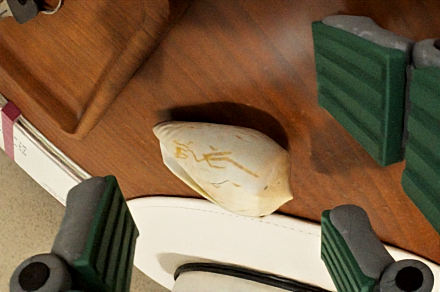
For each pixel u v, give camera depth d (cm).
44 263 5.5
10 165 34.5
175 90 12.6
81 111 15.5
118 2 9.9
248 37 9.5
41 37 13.0
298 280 19.8
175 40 10.8
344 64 5.9
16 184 34.4
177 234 22.7
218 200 10.9
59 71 14.3
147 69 12.4
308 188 13.4
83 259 5.7
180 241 23.4
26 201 34.8
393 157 5.2
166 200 19.4
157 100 13.5
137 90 13.6
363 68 5.0
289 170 10.9
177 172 14.0
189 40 10.5
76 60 13.1
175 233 22.7
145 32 8.3
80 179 22.9
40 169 25.4
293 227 15.4
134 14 10.0
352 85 5.6
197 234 21.1
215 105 12.2
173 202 19.1
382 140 5.1
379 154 5.2
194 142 11.5
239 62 10.3
